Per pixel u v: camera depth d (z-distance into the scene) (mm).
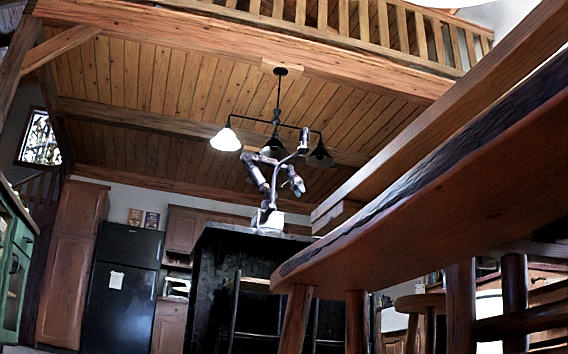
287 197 7118
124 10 3595
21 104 9181
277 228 2955
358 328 1340
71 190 5778
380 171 1360
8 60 3185
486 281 3454
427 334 1597
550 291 1496
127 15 3584
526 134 491
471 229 805
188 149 5870
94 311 5183
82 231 5632
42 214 7588
